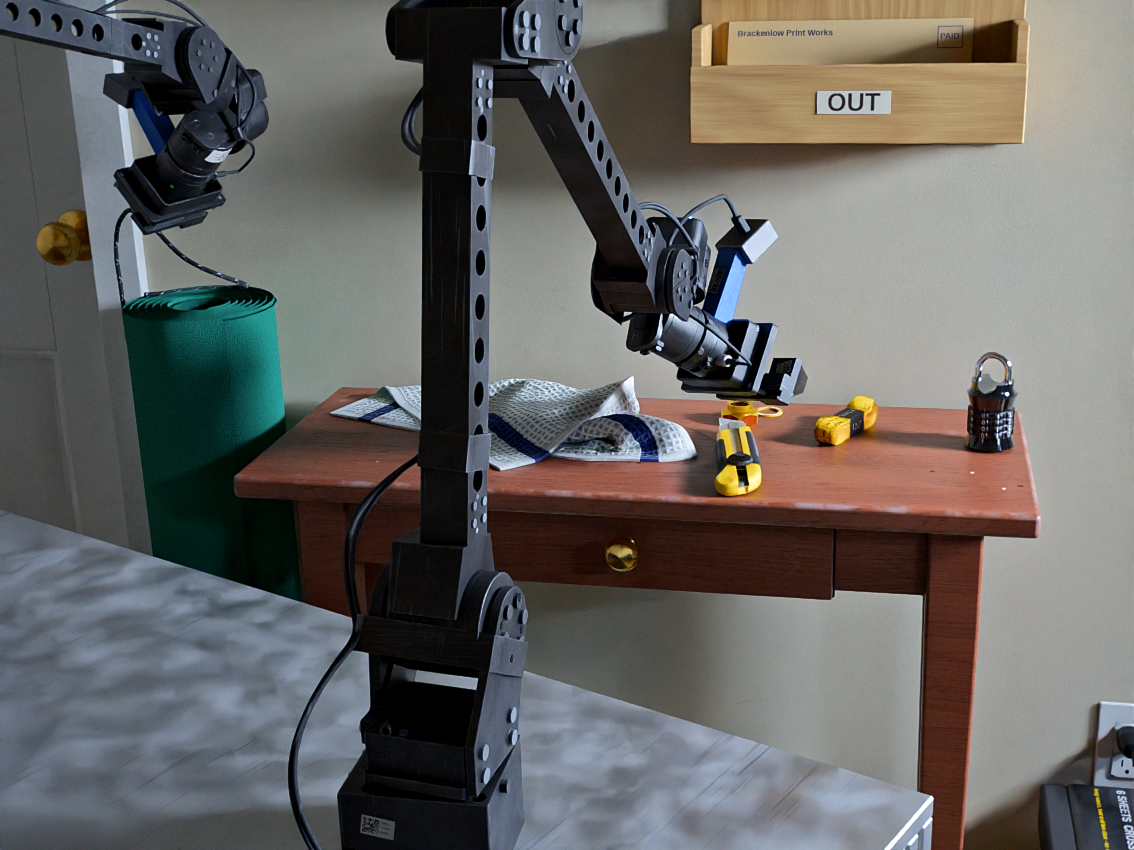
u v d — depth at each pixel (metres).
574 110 1.090
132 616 1.361
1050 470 1.661
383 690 0.981
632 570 1.508
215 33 1.552
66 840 1.030
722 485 1.410
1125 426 1.630
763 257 1.655
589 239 1.689
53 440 2.022
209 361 1.624
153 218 1.608
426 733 0.993
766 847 0.999
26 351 1.981
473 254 0.932
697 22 1.593
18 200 1.915
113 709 1.200
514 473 1.491
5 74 1.866
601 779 1.083
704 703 1.837
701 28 1.516
